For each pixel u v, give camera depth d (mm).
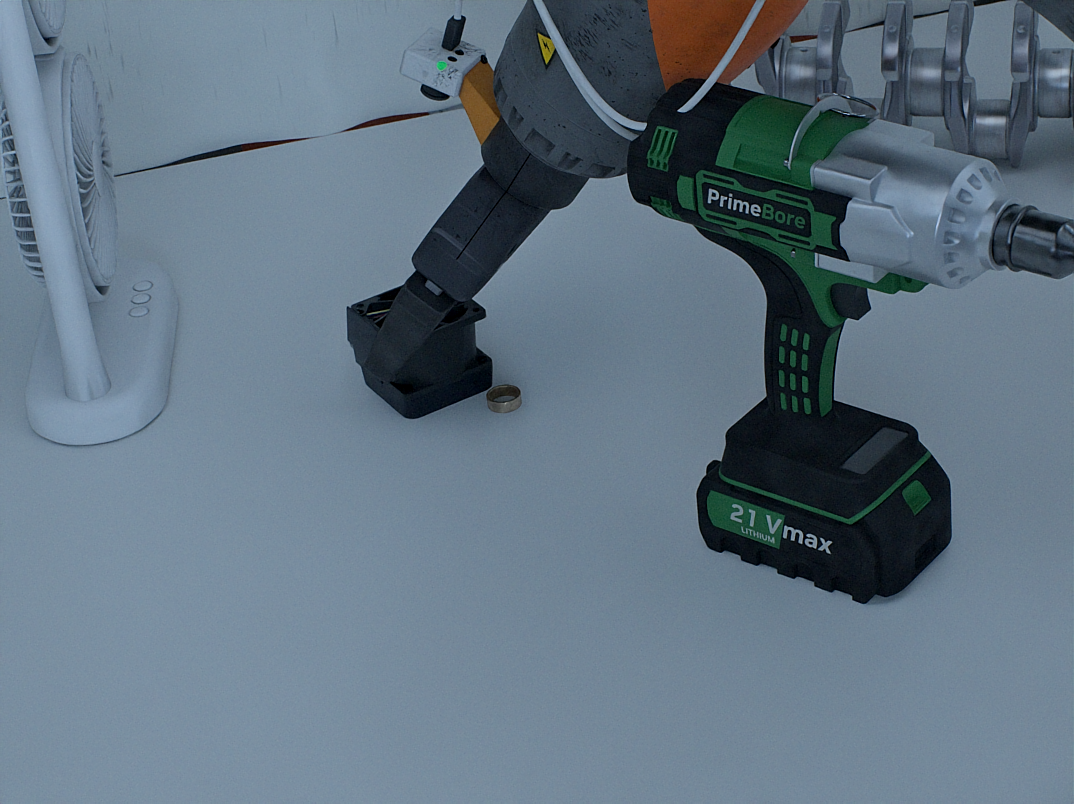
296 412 1632
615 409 1600
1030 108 1745
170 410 1648
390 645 1431
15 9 1491
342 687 1405
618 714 1365
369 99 1941
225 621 1463
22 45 1502
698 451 1554
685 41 1402
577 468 1552
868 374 1604
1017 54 1718
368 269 1768
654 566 1466
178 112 1910
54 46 1585
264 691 1409
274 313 1733
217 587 1490
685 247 1751
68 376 1612
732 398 1597
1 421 1657
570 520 1510
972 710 1341
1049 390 1571
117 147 1906
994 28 1972
